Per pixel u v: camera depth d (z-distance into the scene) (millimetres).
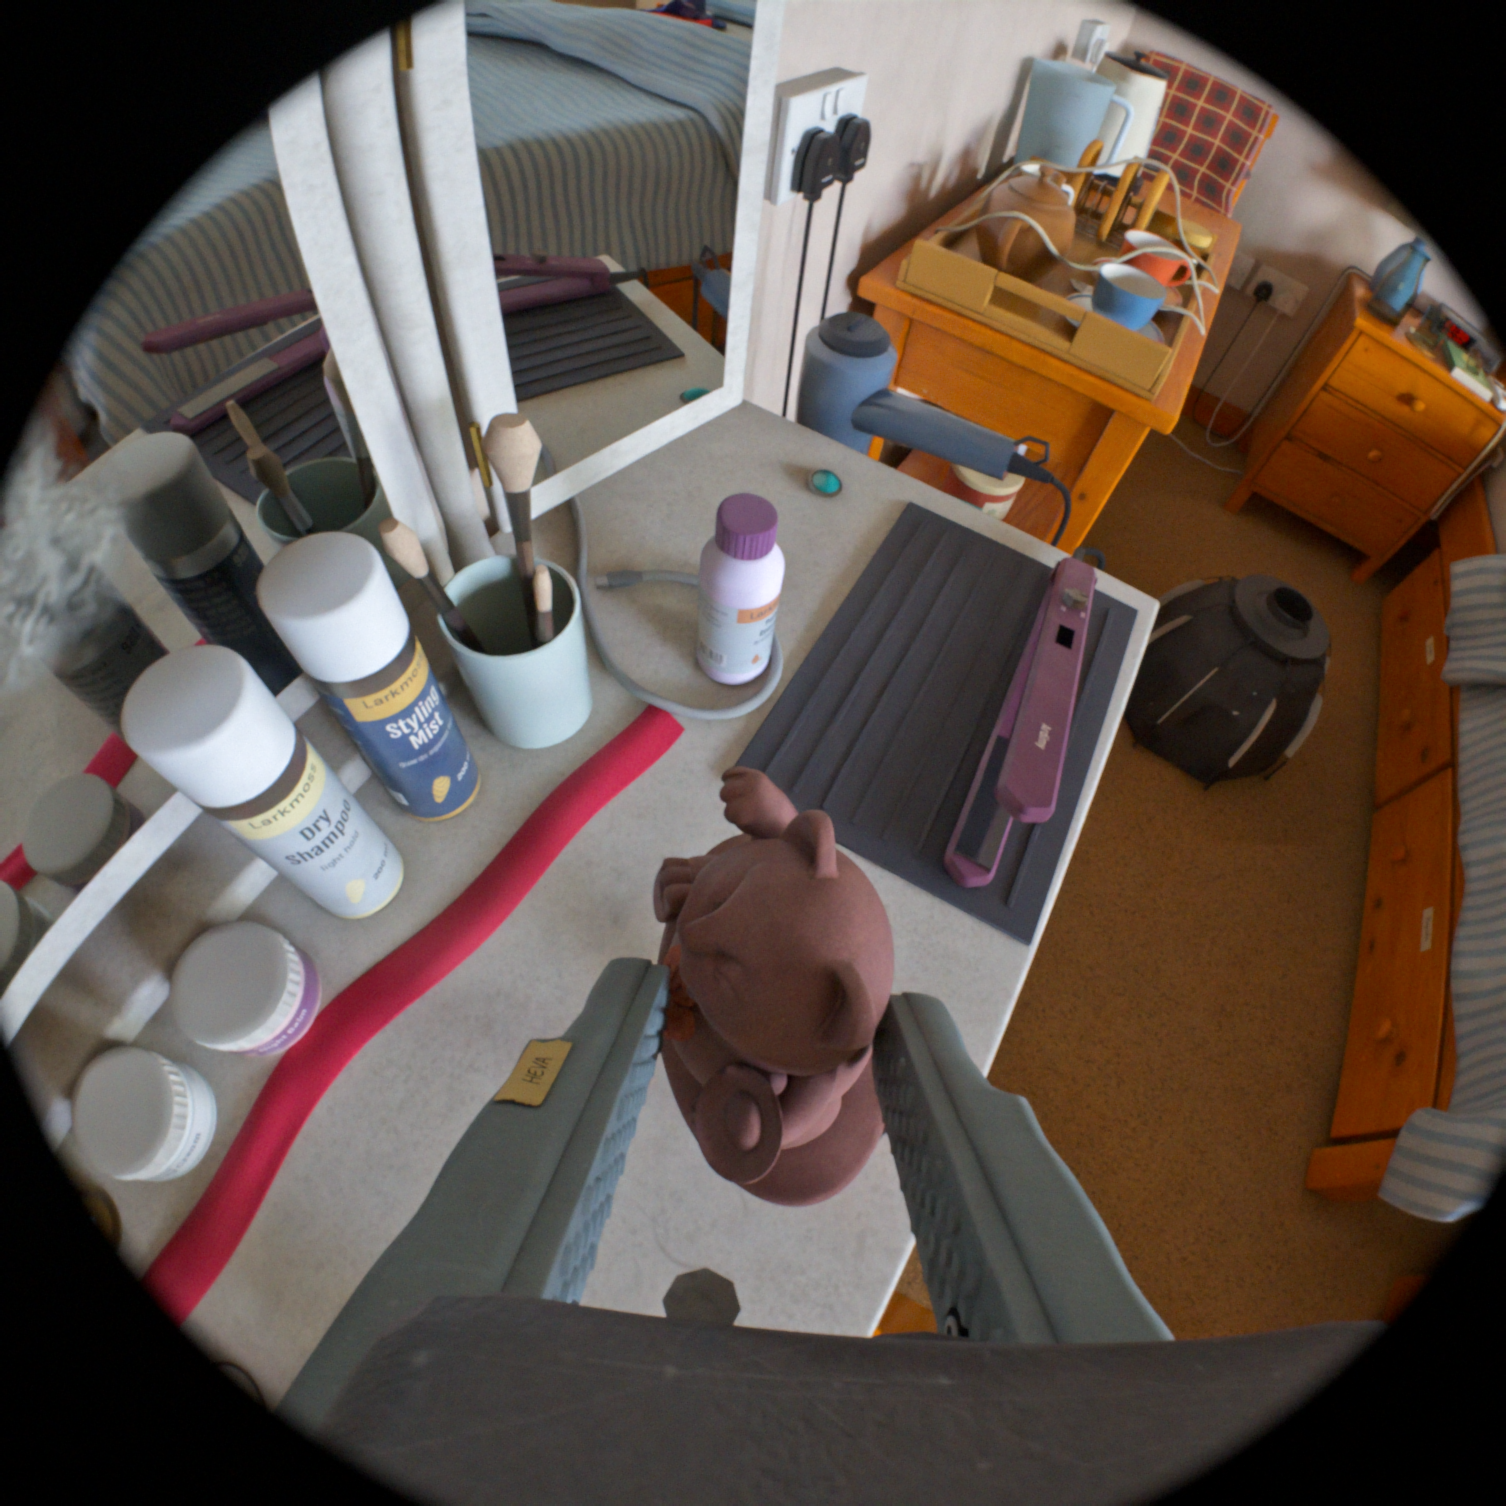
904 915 401
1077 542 988
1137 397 789
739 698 459
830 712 459
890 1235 321
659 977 119
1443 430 1451
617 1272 299
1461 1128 727
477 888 375
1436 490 1556
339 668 269
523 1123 73
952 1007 379
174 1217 277
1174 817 1373
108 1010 298
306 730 385
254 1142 298
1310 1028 1188
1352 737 1550
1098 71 1030
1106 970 1199
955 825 423
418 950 355
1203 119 1446
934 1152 85
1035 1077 1097
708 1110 113
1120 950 1220
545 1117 75
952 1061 101
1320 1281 972
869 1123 142
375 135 228
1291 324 1797
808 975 99
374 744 317
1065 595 476
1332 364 1502
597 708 442
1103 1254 64
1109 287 767
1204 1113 1095
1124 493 1870
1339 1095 1090
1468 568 1147
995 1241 65
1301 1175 1057
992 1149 80
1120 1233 993
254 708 232
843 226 776
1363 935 1245
